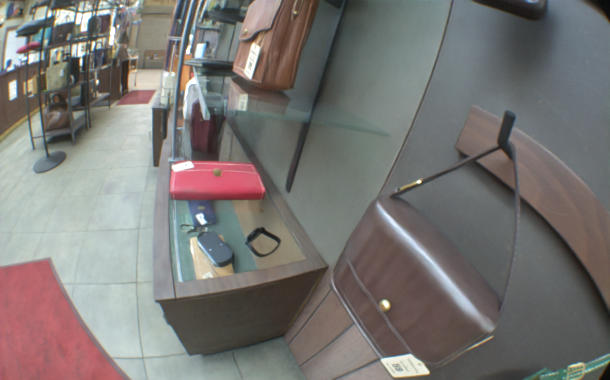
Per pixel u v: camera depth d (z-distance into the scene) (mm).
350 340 405
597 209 51
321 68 435
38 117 1488
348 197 406
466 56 183
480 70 172
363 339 371
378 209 216
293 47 301
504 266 163
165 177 570
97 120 1819
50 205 743
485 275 185
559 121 95
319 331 511
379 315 210
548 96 101
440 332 137
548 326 87
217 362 568
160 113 1117
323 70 430
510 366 114
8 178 615
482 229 194
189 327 385
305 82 508
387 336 195
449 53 203
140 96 2913
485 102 177
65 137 1343
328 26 408
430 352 140
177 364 508
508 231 164
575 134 78
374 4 288
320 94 459
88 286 570
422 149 267
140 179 1245
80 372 278
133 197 1092
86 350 363
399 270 188
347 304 255
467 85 193
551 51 76
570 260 84
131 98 2740
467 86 193
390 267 197
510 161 150
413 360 154
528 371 84
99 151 1349
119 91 2525
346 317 420
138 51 5831
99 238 778
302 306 564
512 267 107
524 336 114
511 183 151
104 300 566
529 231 139
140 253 823
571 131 83
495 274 173
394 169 312
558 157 104
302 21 277
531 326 110
